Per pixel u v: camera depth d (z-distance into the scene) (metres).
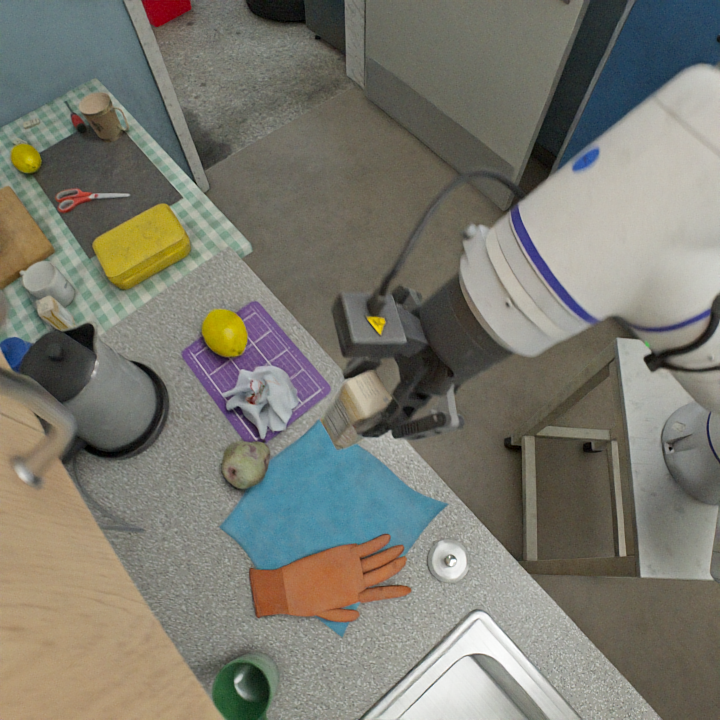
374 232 2.106
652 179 0.250
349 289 1.992
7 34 1.245
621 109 1.348
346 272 2.024
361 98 2.458
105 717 0.164
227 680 0.656
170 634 0.707
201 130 2.366
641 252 0.268
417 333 0.369
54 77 1.402
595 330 1.927
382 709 0.667
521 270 0.306
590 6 1.628
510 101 1.726
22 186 1.259
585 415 1.785
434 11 1.733
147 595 0.729
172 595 0.730
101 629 0.202
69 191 1.236
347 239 2.091
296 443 0.829
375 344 0.338
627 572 0.832
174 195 1.236
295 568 0.736
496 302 0.323
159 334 0.911
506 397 1.813
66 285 1.078
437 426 0.381
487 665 0.789
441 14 1.717
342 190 2.201
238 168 2.257
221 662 0.693
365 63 2.276
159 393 0.849
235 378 0.873
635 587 1.542
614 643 1.475
